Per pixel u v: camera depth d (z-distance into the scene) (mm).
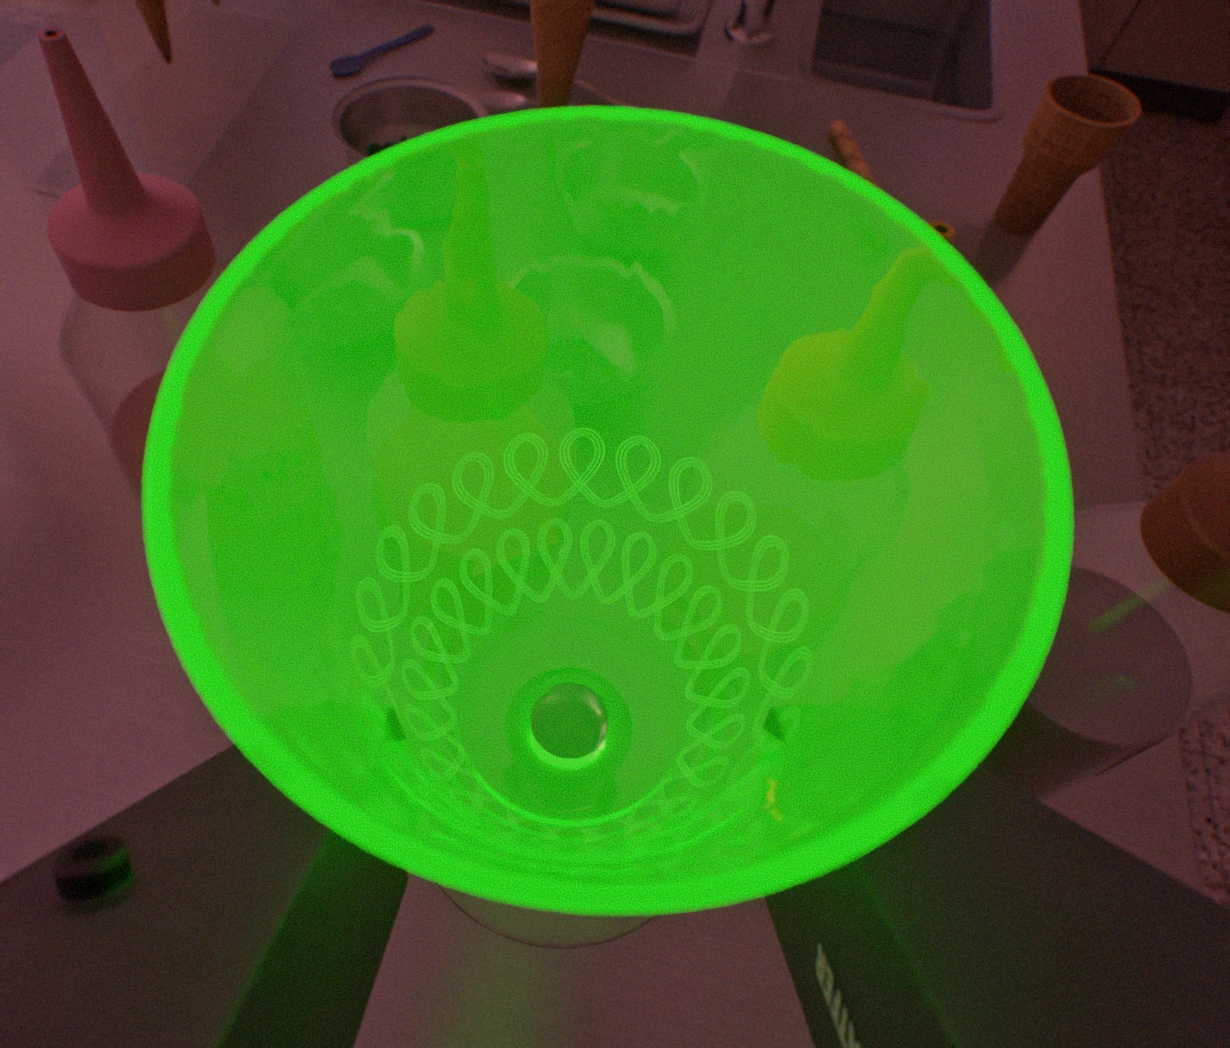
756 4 608
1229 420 1763
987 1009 56
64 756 327
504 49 602
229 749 97
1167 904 67
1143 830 342
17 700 337
